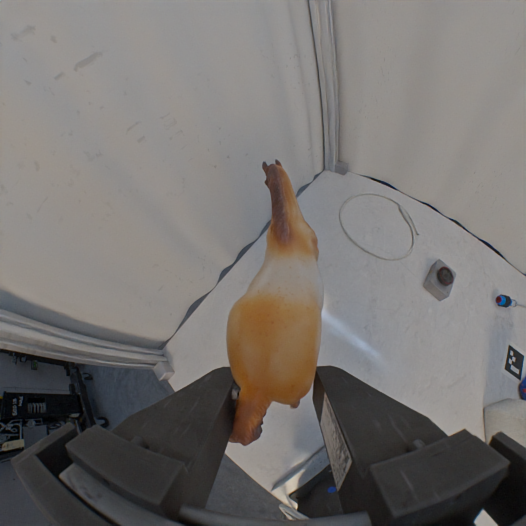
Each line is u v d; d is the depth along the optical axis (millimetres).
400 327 215
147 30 52
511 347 103
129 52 60
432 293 212
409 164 255
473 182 157
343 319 251
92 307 164
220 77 134
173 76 100
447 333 178
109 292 181
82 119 72
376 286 256
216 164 208
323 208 359
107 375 1175
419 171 245
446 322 186
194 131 161
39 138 51
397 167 289
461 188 186
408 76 122
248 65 135
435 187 243
